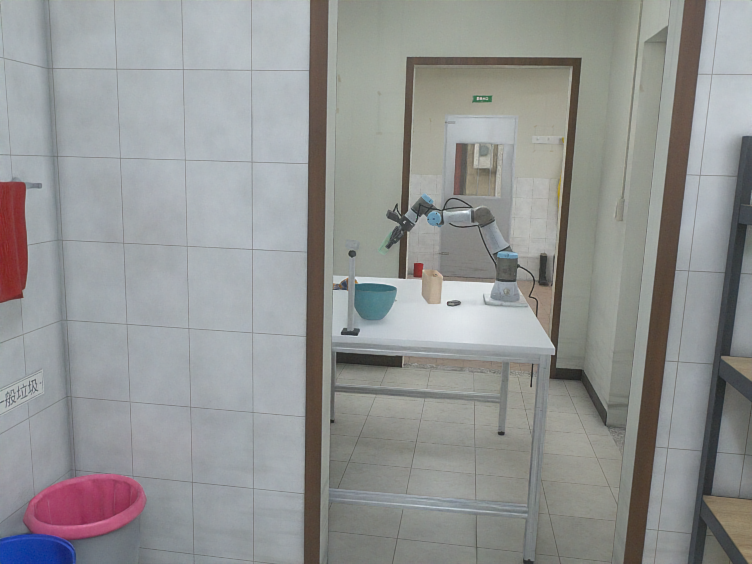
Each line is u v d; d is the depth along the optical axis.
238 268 1.907
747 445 1.778
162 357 1.994
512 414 3.777
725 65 1.624
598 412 3.832
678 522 1.843
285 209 1.856
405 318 2.539
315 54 1.761
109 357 2.021
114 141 1.896
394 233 3.038
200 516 2.071
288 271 1.886
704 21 1.614
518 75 7.910
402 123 4.306
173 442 2.039
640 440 1.812
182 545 2.100
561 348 4.408
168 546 2.108
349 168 4.410
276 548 2.050
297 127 1.810
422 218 8.384
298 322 1.909
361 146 4.372
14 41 1.746
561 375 4.434
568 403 3.982
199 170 1.873
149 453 2.059
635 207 3.421
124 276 1.966
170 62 1.831
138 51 1.839
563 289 4.337
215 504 2.056
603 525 2.621
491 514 2.320
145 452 2.061
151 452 2.057
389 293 2.442
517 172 8.109
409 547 2.431
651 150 3.361
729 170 1.664
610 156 3.920
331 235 1.941
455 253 8.403
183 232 1.913
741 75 1.622
